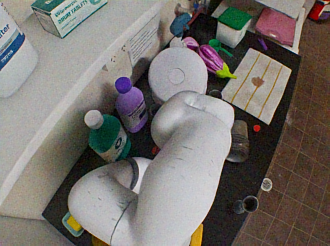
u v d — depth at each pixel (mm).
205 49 808
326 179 1479
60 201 681
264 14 1079
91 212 235
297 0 725
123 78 586
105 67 611
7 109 239
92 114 513
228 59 913
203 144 238
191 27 1014
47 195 660
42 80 254
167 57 655
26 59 241
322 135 1653
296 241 1297
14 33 207
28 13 331
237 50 936
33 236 505
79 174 723
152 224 194
